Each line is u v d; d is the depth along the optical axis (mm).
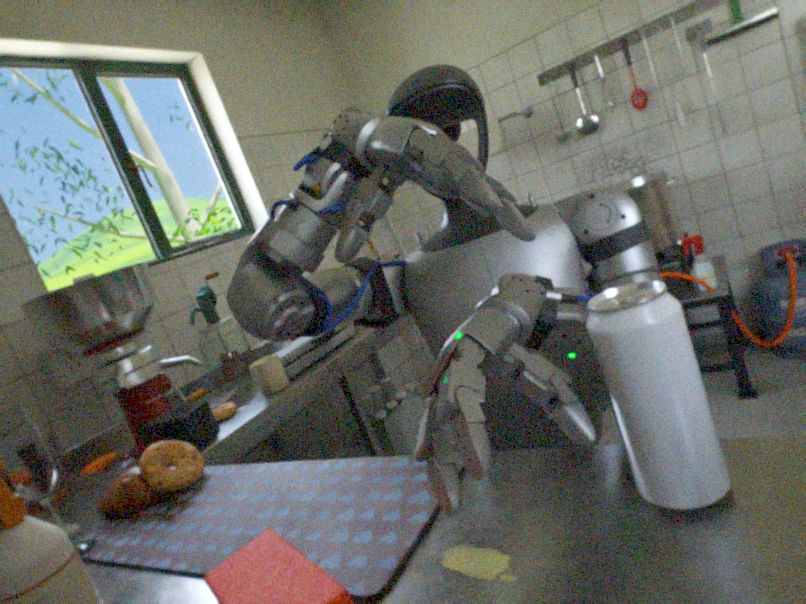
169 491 779
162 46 2135
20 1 1717
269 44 2670
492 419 645
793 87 2176
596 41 2463
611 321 373
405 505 533
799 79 2158
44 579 470
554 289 492
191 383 1894
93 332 1343
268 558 448
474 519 478
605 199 576
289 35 2817
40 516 946
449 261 616
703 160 2411
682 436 374
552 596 364
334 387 2528
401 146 422
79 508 910
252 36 2581
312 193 522
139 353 1446
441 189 467
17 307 1527
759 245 2413
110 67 2047
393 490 571
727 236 2463
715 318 2602
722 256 2442
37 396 1521
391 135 436
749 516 368
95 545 721
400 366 3002
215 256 2127
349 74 3133
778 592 308
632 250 565
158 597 546
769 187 2325
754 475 404
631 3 2349
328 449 2411
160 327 1871
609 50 2444
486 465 328
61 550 489
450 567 428
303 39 2910
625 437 403
